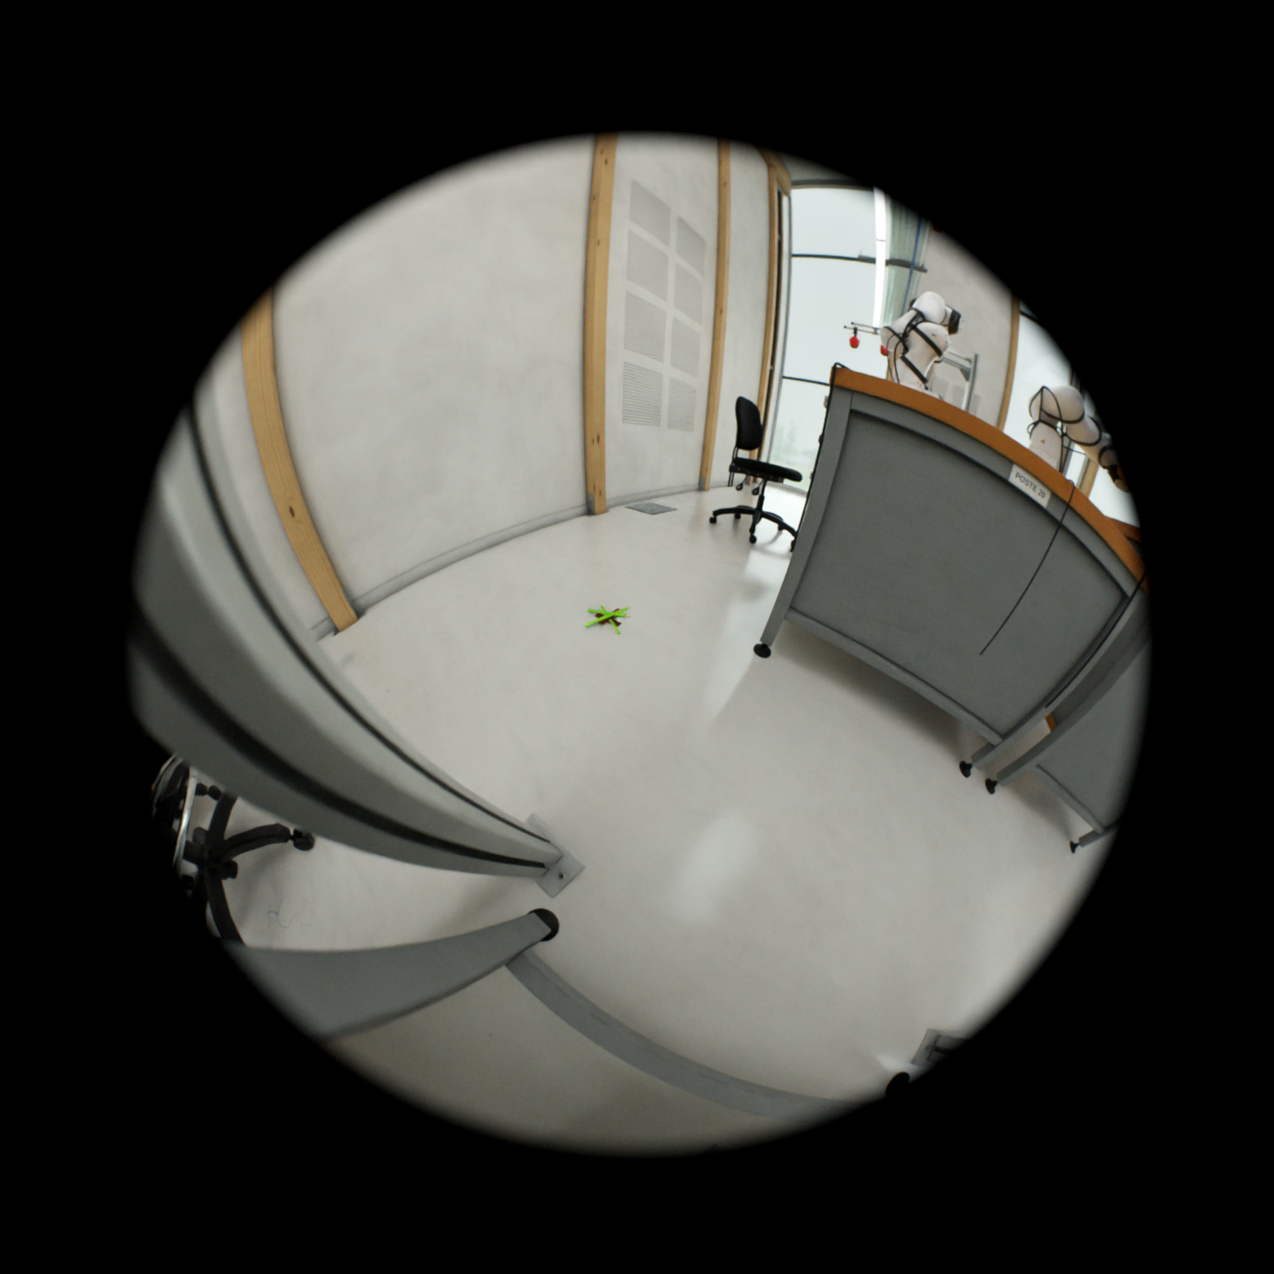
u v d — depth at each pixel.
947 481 0.242
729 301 1.345
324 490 0.524
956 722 0.528
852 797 0.428
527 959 0.149
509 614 0.873
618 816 0.432
